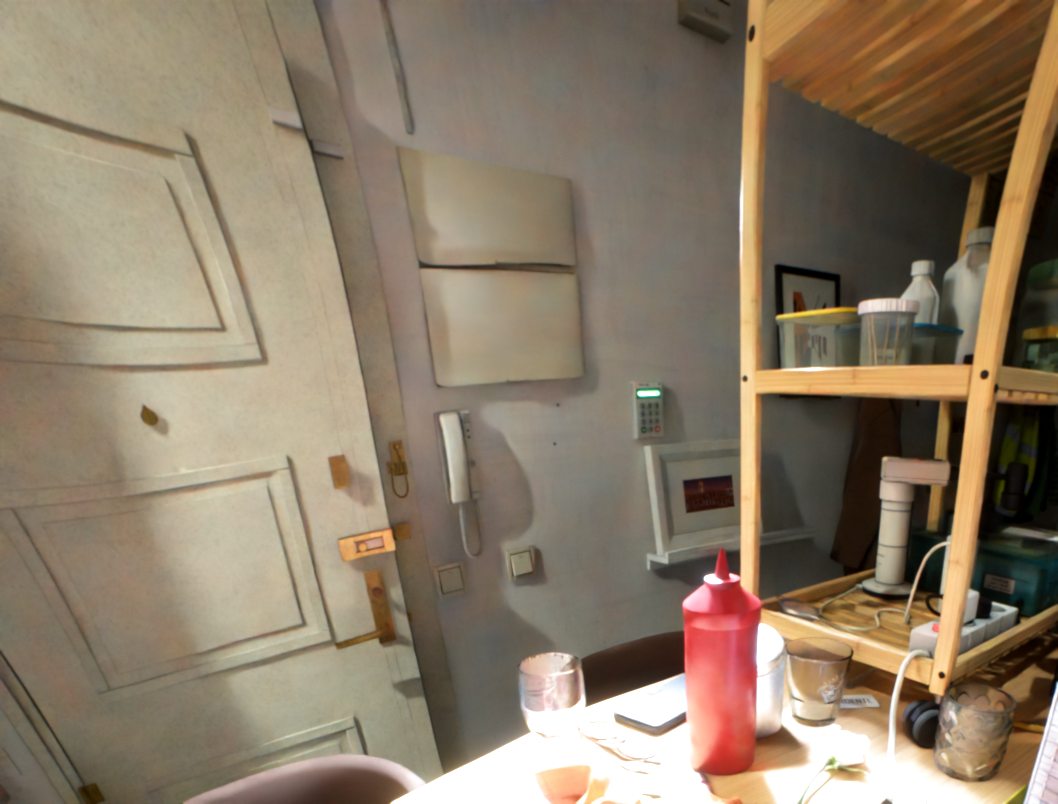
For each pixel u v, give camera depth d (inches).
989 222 82.83
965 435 22.56
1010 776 27.09
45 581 41.37
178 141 35.68
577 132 49.51
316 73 39.29
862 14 20.69
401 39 41.29
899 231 74.75
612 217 54.33
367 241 44.26
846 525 89.02
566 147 49.52
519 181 47.98
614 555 72.67
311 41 38.74
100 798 49.93
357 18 39.84
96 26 33.45
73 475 39.78
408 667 60.53
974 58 23.52
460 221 46.64
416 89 42.59
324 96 39.83
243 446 44.35
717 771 28.07
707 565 81.38
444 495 58.21
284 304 41.36
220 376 41.46
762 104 22.95
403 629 58.54
